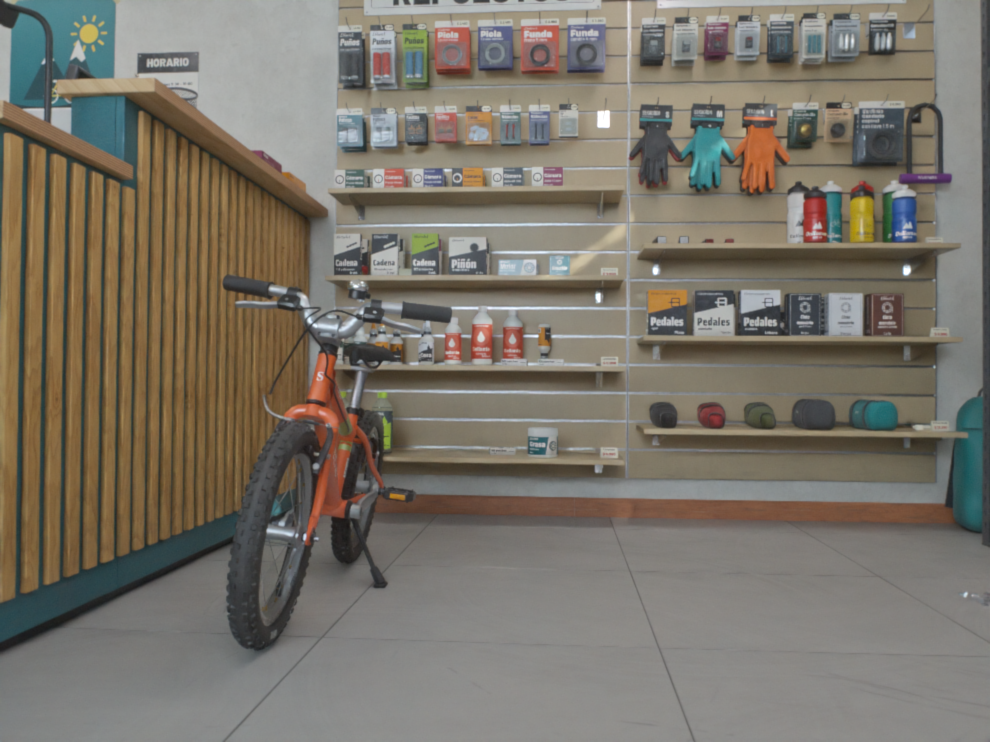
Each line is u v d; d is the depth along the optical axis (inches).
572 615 65.60
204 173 82.80
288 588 60.71
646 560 86.52
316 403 61.69
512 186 108.45
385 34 113.97
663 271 114.56
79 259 61.27
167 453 75.41
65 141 58.79
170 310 75.80
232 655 55.14
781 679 51.44
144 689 48.80
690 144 110.16
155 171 72.87
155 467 73.16
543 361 107.08
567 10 116.18
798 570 82.20
